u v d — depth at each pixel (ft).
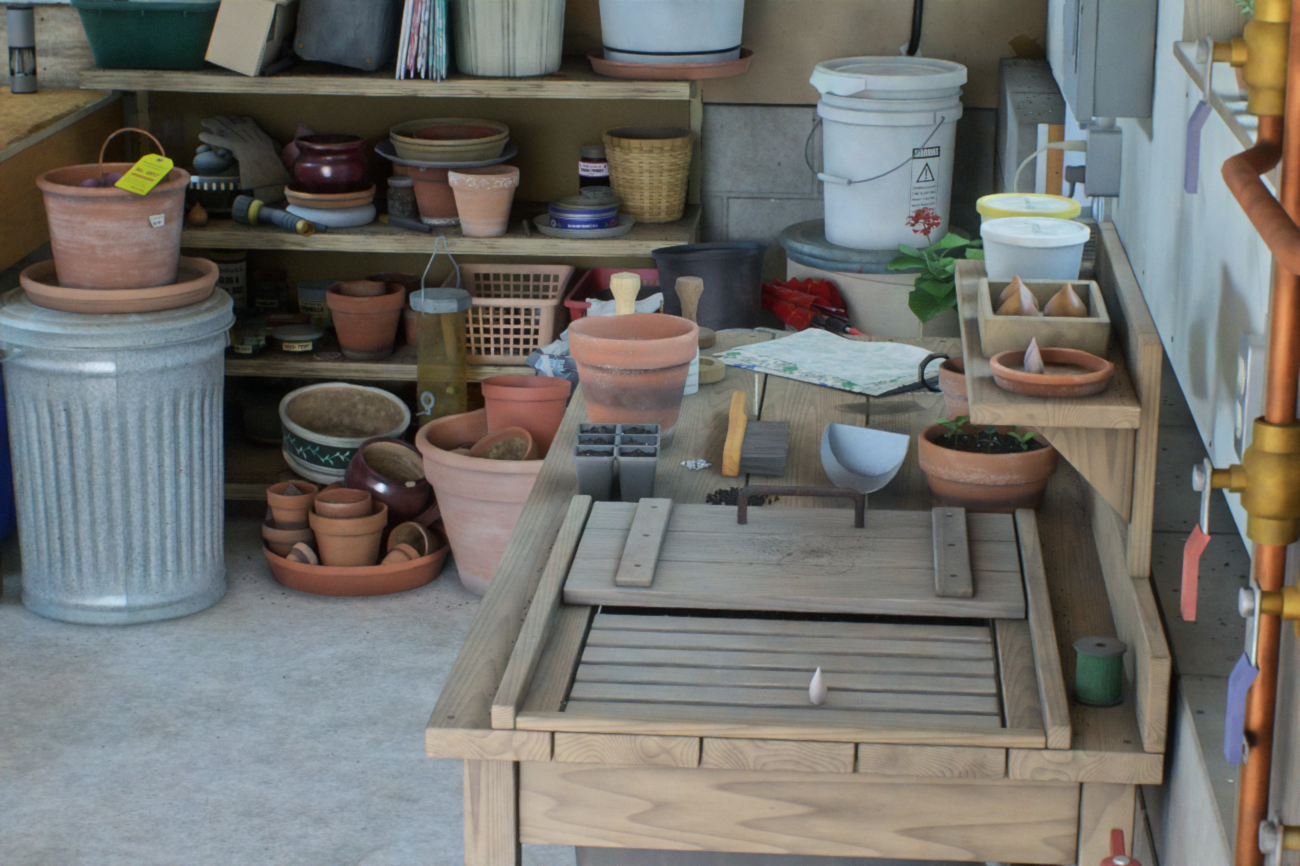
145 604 17.145
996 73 20.052
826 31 20.076
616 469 10.147
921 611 8.557
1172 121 11.198
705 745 7.590
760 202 20.490
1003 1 19.912
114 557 17.042
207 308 16.989
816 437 10.593
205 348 17.028
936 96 18.640
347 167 19.487
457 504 17.466
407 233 19.338
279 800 14.494
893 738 7.538
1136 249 12.594
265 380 20.593
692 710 7.809
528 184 20.531
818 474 10.100
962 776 7.551
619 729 7.599
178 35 19.076
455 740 7.648
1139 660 7.689
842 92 18.594
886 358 11.695
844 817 7.727
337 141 19.887
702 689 7.972
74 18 20.317
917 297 10.235
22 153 18.248
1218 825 6.616
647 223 19.708
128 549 17.044
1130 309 8.305
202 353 16.998
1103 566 8.945
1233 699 4.061
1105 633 8.432
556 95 18.887
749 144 20.383
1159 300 11.517
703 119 20.363
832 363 11.604
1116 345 8.553
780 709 7.821
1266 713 4.755
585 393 10.379
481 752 7.651
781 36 20.113
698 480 10.015
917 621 9.375
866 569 8.840
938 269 10.162
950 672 8.129
